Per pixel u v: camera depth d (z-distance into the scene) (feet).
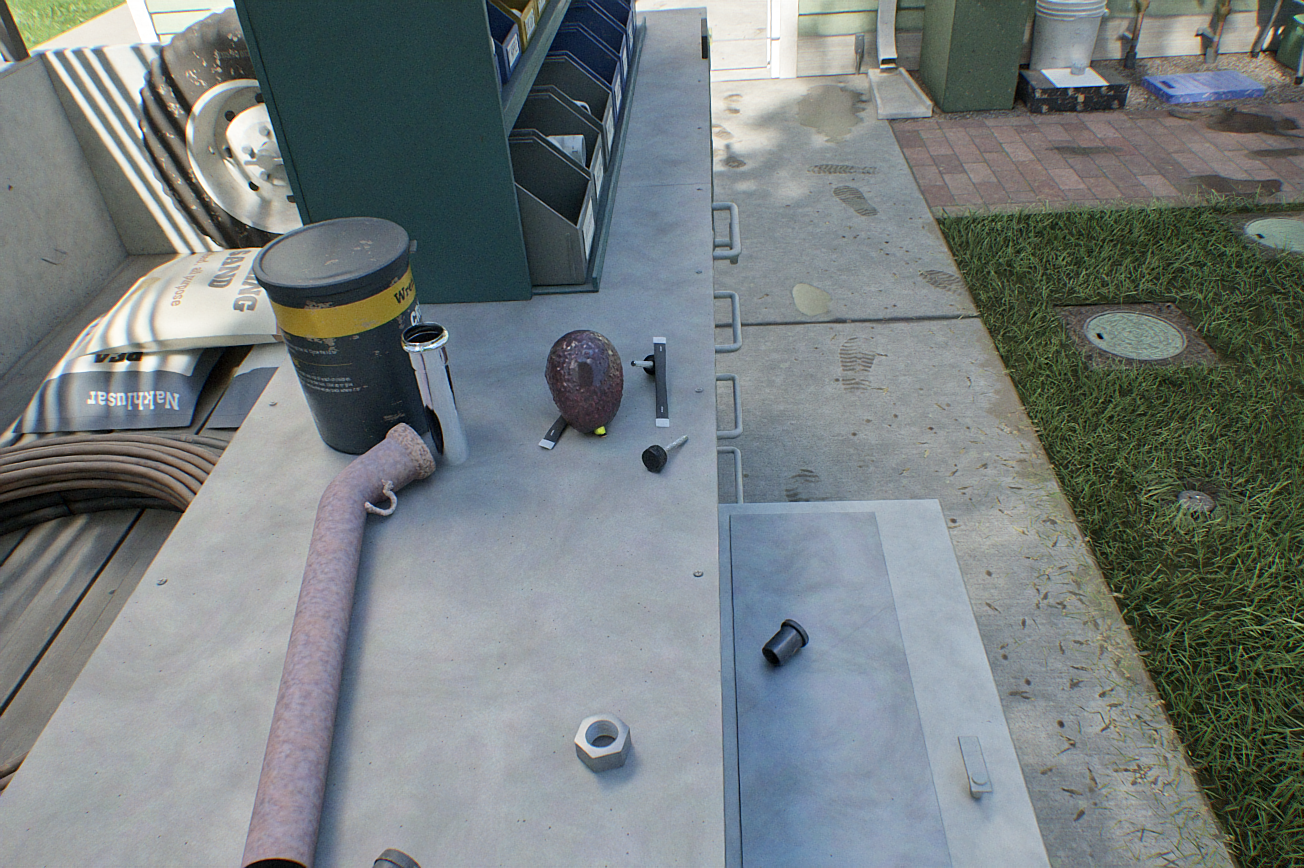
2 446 5.965
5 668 4.462
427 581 2.333
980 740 2.935
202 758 1.963
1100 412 7.899
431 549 2.424
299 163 3.174
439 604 2.267
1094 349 8.669
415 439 2.558
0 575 4.989
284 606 2.298
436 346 2.457
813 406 8.252
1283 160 11.721
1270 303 9.079
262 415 2.973
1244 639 5.859
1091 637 6.035
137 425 5.969
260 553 2.457
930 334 9.057
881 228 10.964
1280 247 9.970
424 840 1.781
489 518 2.505
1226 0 14.267
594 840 1.758
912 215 11.185
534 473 2.644
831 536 3.692
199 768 1.943
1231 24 14.957
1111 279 9.640
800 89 15.214
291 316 2.495
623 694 2.019
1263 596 6.203
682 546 2.369
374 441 2.735
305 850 1.686
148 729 2.031
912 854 2.649
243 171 7.236
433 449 2.687
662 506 2.495
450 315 3.407
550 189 3.745
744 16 19.179
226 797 1.885
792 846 2.692
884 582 3.479
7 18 6.840
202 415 6.081
